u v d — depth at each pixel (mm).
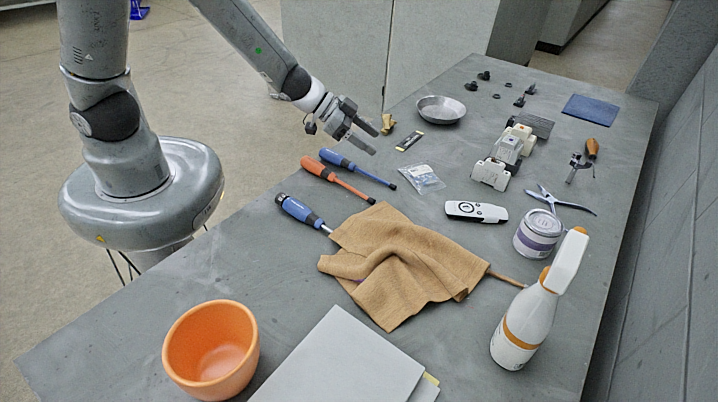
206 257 709
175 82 3133
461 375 563
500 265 725
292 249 733
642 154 1047
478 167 900
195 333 537
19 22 4032
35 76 3096
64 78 666
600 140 1094
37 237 1812
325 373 525
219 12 623
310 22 2404
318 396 502
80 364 552
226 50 3717
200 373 540
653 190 991
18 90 2904
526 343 512
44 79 3064
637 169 991
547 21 3905
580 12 3922
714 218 562
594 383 687
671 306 549
